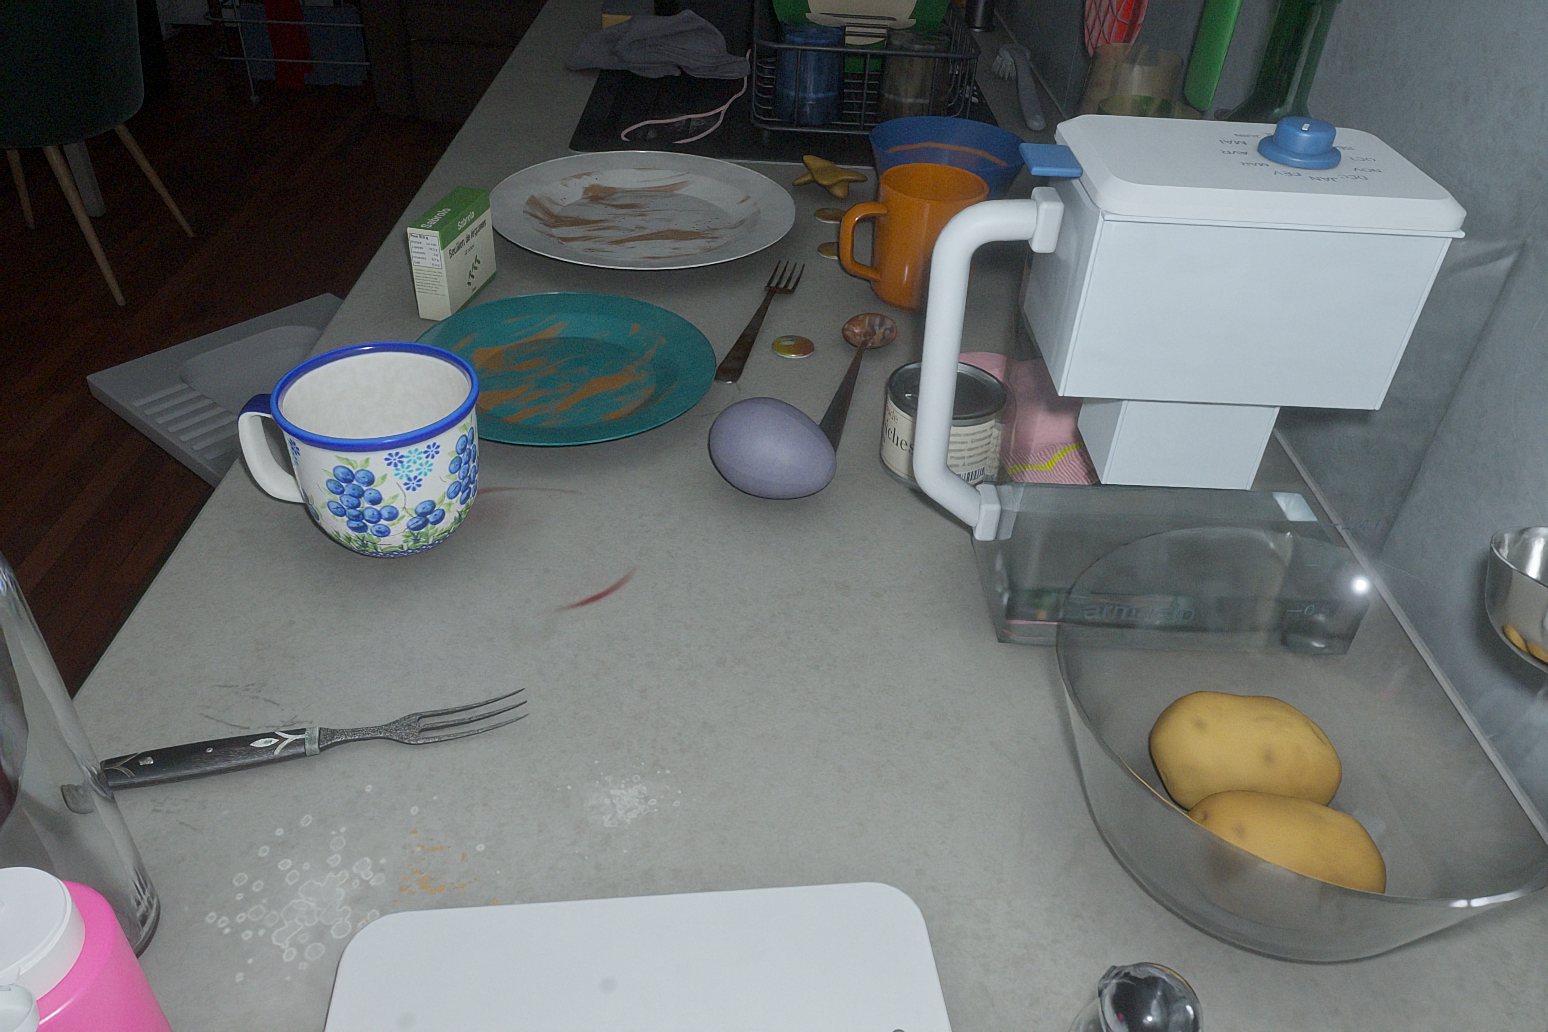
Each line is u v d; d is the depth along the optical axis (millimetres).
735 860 480
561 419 742
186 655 559
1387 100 668
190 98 3969
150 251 2972
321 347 811
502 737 528
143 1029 353
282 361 2276
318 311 2310
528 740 527
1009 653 593
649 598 612
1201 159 482
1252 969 452
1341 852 437
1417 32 640
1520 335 545
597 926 432
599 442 732
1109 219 455
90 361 2510
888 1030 405
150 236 3046
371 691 547
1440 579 600
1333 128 480
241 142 3650
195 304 2750
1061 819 507
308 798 494
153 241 3022
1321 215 454
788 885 472
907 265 877
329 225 3167
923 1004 413
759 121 1290
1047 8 1456
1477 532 571
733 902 443
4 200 3183
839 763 527
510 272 927
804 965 423
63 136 2509
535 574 623
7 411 2333
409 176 3494
